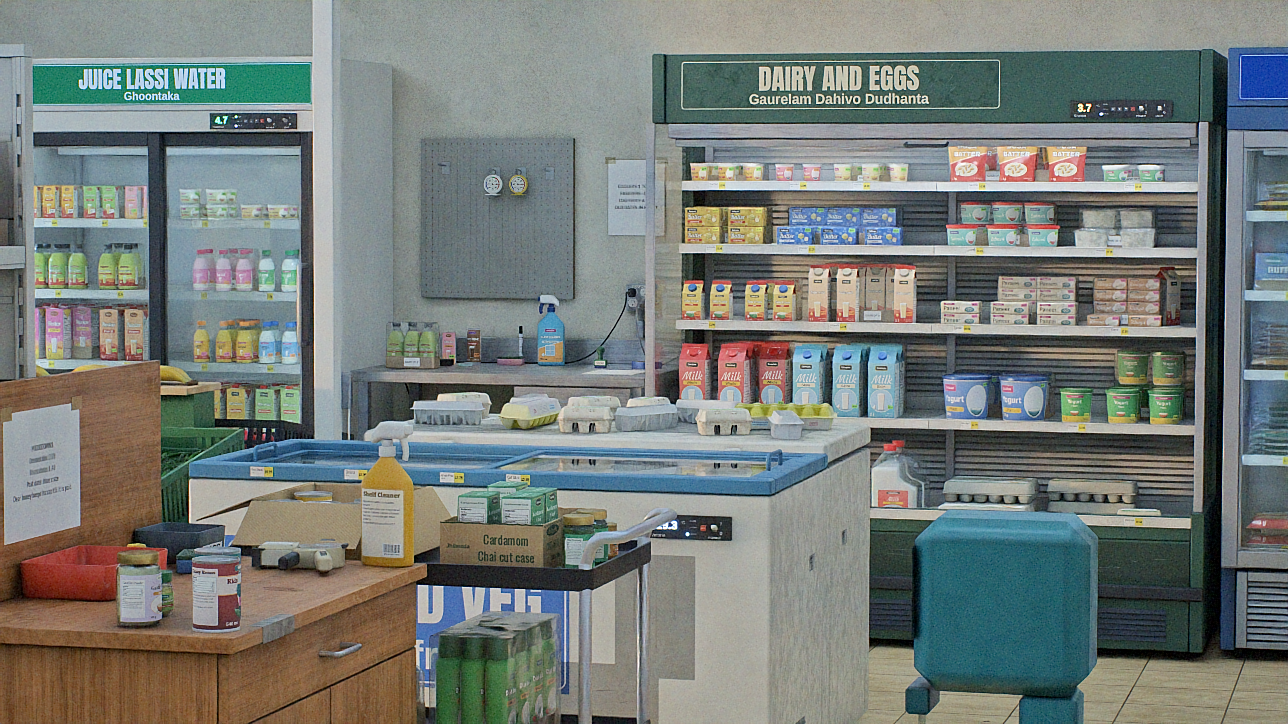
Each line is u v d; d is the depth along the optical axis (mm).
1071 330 9814
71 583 4780
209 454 7632
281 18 11130
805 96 9849
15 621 4559
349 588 4933
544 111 10881
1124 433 9747
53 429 4936
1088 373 10259
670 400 10736
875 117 9792
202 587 4451
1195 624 9479
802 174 10459
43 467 4902
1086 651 2455
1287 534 9565
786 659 7120
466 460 7777
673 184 10770
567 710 7078
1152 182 9792
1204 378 9447
